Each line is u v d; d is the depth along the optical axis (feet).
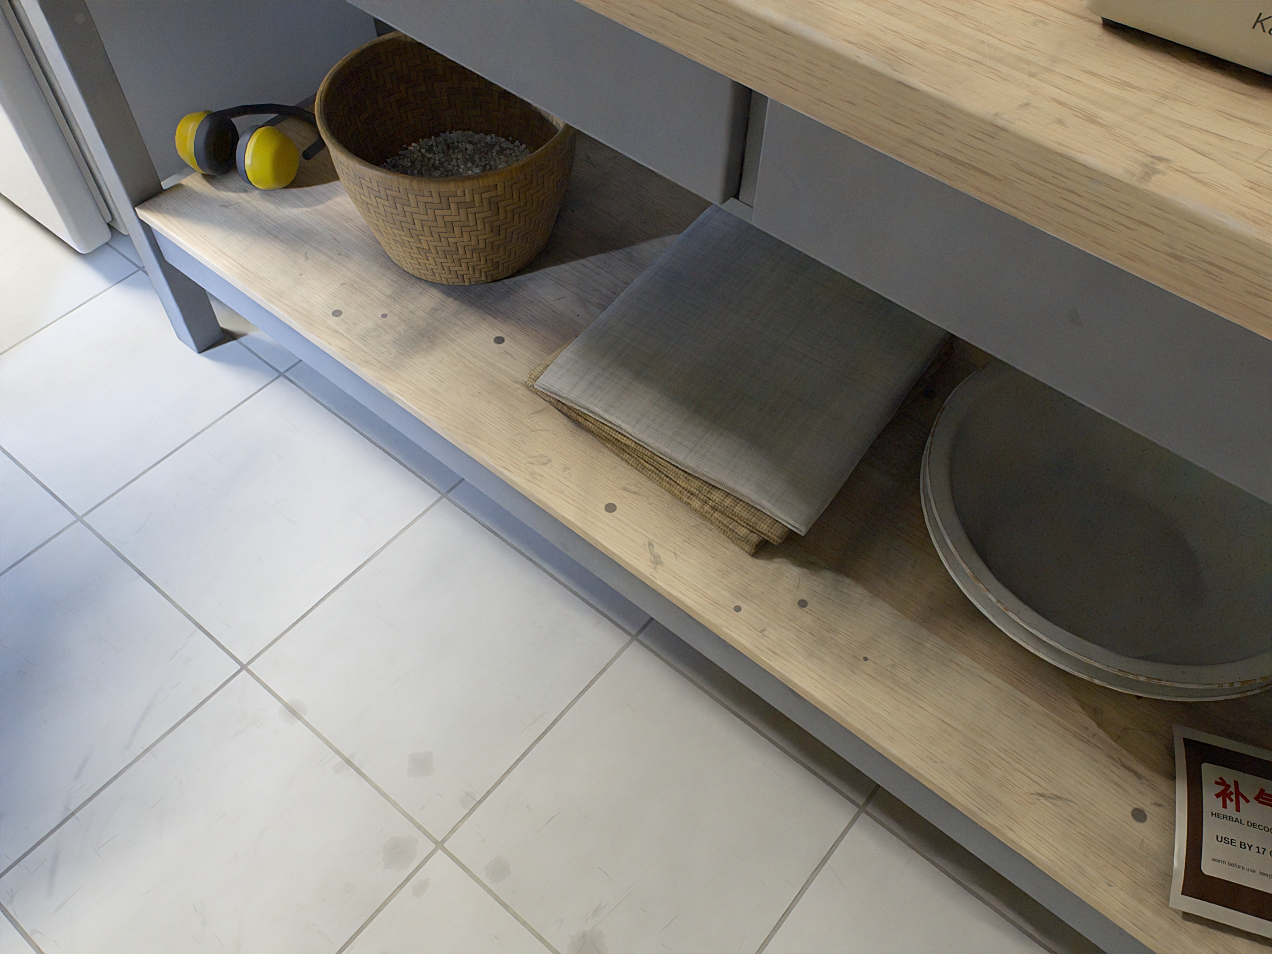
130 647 3.969
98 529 4.261
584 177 4.308
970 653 3.118
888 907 3.489
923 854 3.589
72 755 3.730
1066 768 2.924
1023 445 3.307
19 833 3.575
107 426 4.557
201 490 4.378
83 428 4.549
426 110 4.115
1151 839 2.819
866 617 3.179
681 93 1.901
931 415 3.631
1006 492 3.328
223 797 3.654
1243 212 1.229
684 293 3.669
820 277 3.729
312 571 4.169
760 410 3.377
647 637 4.032
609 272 3.999
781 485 3.213
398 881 3.505
